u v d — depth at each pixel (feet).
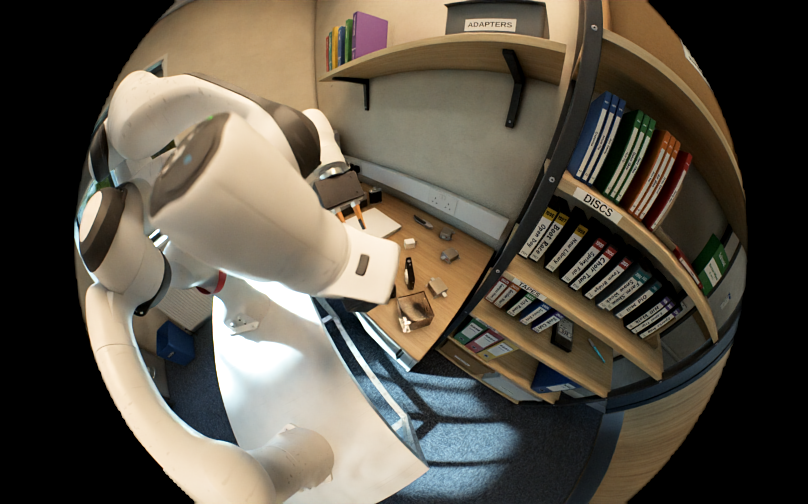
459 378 3.108
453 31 0.673
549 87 0.871
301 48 1.965
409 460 0.653
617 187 0.548
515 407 2.437
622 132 0.425
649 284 0.519
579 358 1.229
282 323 1.385
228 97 0.247
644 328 0.550
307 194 0.307
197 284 0.652
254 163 0.171
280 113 0.349
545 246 1.160
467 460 1.642
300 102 2.930
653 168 0.301
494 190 1.885
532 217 0.871
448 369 3.276
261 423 0.614
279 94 2.412
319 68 2.496
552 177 0.678
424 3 0.824
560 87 0.801
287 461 0.297
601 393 0.791
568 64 0.605
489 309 1.834
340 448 0.666
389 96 2.043
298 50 1.957
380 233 2.243
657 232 0.402
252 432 0.509
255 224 0.192
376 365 3.263
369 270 0.487
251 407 0.684
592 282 0.949
